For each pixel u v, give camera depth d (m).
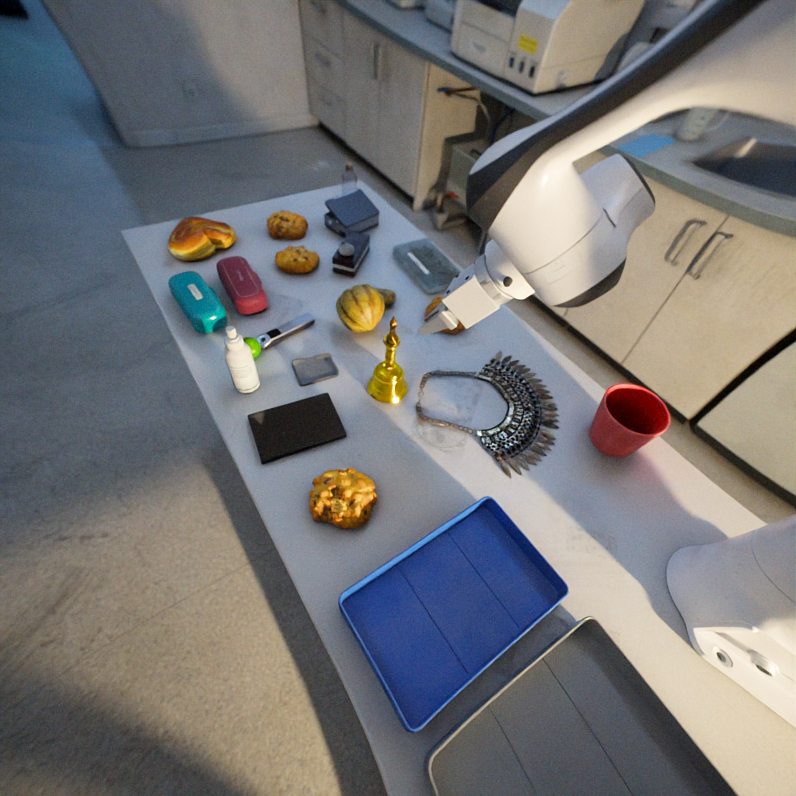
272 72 3.329
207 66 3.113
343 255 0.997
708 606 0.566
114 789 1.144
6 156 2.847
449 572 0.605
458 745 0.490
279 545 0.614
